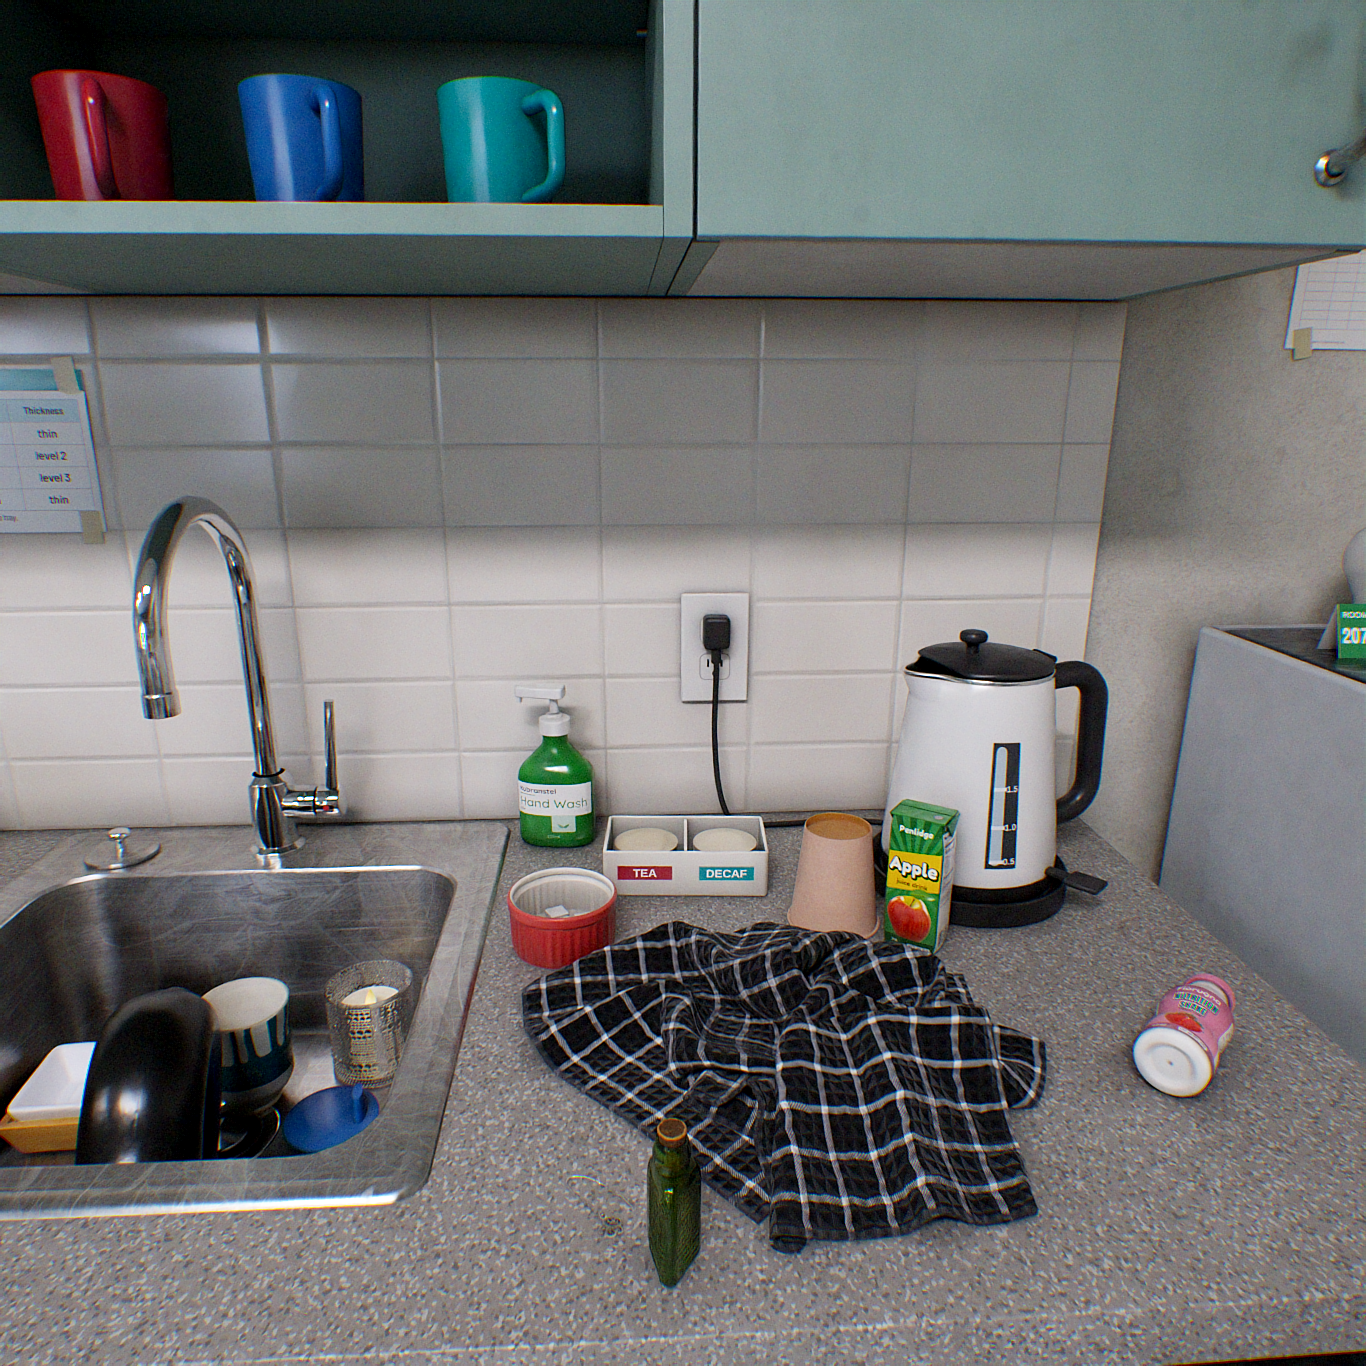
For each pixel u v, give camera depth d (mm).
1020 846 810
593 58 812
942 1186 519
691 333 902
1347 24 571
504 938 799
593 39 797
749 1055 596
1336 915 808
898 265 696
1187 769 1019
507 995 722
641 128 830
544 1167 557
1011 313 914
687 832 934
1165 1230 513
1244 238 602
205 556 933
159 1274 487
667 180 573
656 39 625
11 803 992
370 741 997
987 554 980
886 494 956
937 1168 530
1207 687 981
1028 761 798
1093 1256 498
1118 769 1071
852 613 990
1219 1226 515
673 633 984
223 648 959
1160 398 956
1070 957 771
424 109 816
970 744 796
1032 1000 715
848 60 560
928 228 589
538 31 780
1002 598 995
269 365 887
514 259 668
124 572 932
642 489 940
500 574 956
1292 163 591
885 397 929
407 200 835
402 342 888
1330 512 1001
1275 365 954
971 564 982
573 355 901
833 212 584
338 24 764
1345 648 867
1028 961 765
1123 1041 668
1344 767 796
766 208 581
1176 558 1005
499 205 571
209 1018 684
